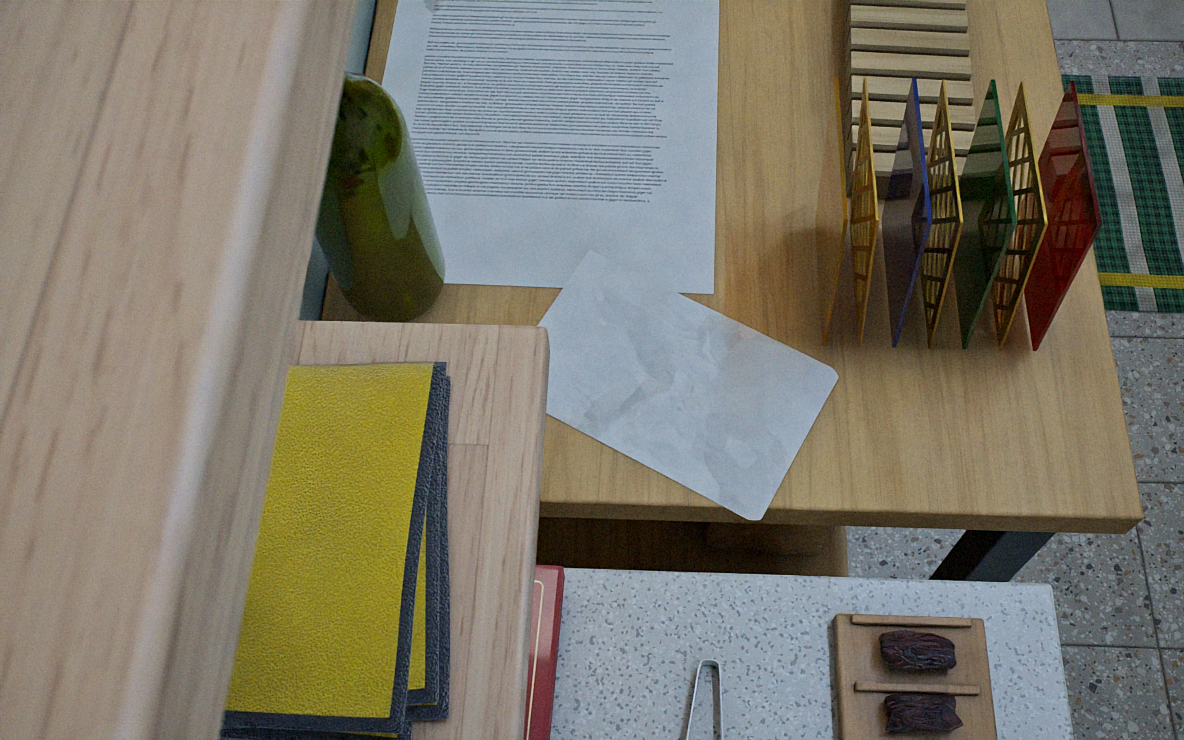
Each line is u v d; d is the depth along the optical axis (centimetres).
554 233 92.7
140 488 10.9
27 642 10.2
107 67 13.3
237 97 13.1
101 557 10.6
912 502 81.4
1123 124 204.2
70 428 11.2
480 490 45.1
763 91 99.2
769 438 83.9
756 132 97.2
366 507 43.6
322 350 48.2
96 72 13.3
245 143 12.8
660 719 74.9
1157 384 180.6
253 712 40.1
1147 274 189.4
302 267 14.1
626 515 84.0
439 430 45.4
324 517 43.7
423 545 43.2
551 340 88.0
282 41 13.5
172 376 11.4
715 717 74.8
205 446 11.2
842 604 78.1
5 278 12.0
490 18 103.8
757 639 77.2
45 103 13.1
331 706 40.2
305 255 14.2
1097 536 169.3
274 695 40.4
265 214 12.7
